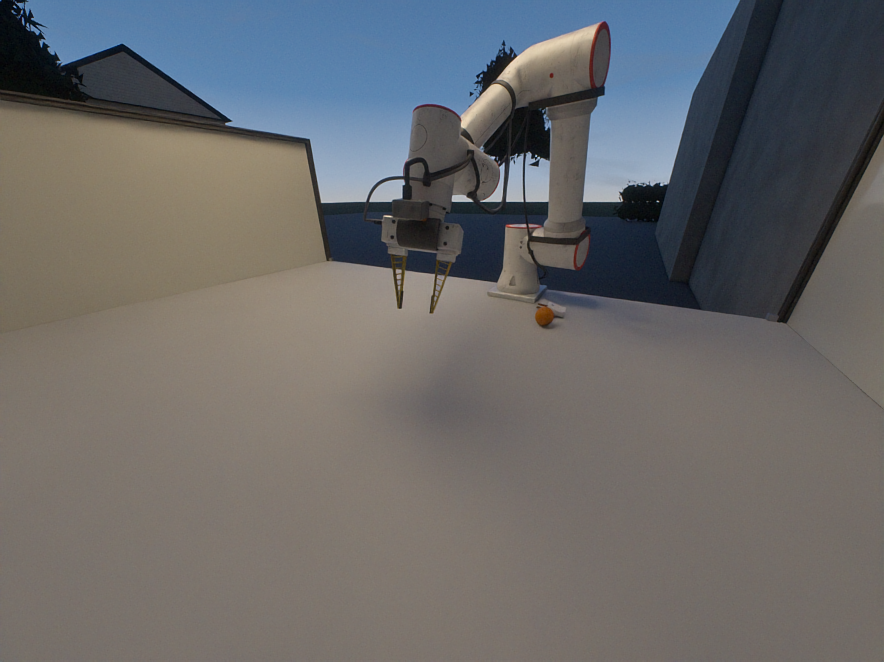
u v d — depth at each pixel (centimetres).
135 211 96.0
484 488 35.5
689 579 26.8
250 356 65.7
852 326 57.3
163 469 38.4
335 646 23.1
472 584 26.7
